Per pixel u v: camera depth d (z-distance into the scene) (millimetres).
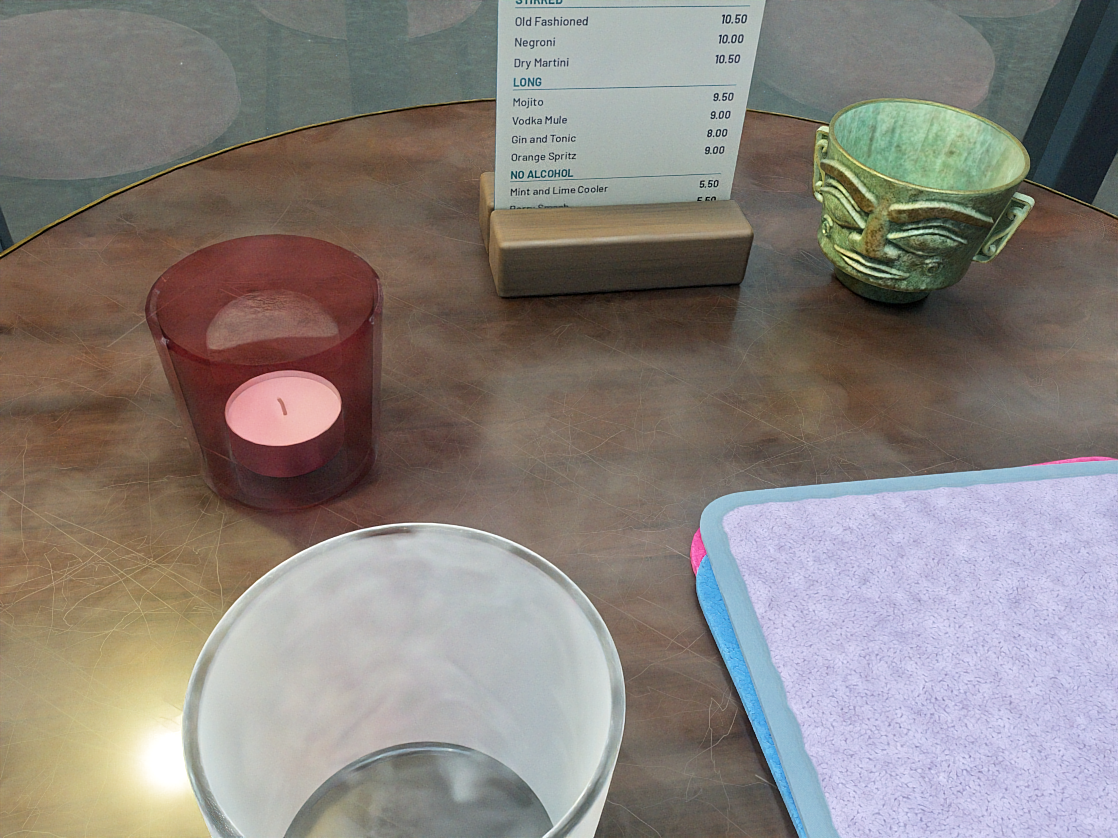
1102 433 398
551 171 432
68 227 451
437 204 487
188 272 433
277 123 786
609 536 342
